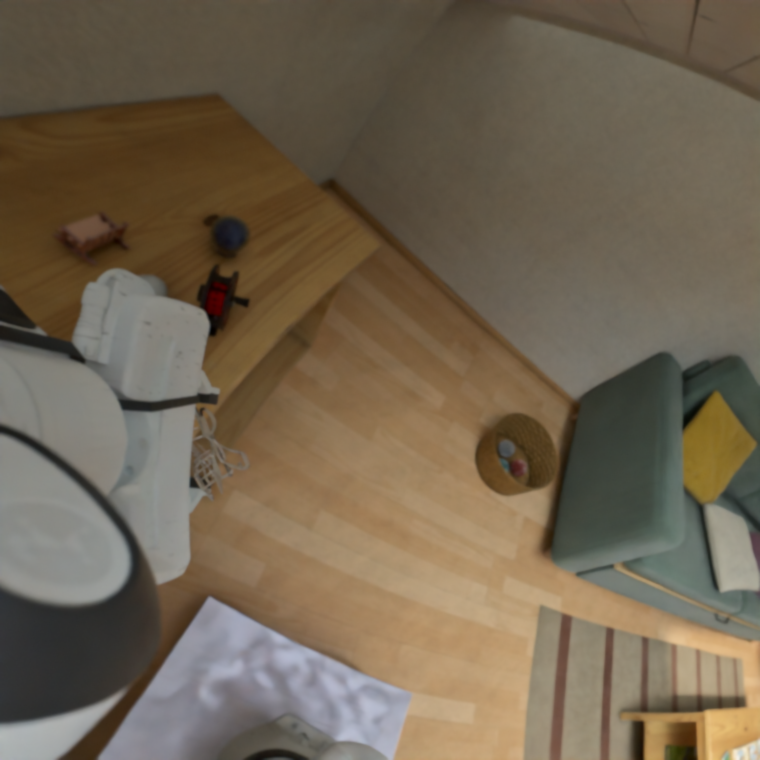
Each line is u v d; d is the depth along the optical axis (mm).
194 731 220
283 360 659
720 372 1560
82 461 64
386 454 955
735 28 307
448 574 1020
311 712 361
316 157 678
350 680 439
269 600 545
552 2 470
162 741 187
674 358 1624
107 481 77
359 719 421
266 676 327
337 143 715
